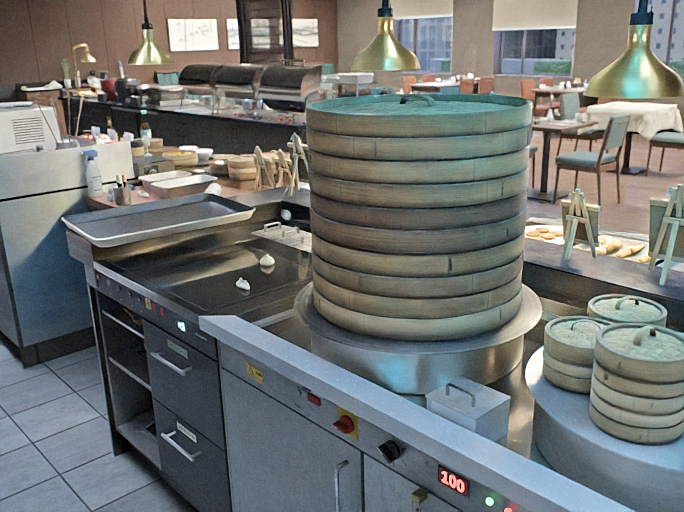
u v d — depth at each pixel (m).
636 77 1.939
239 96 6.576
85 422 3.012
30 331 3.500
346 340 1.488
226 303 1.902
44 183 3.391
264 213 2.759
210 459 2.080
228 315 1.819
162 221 2.504
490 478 1.156
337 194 1.445
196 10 12.920
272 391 1.723
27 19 10.962
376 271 1.441
